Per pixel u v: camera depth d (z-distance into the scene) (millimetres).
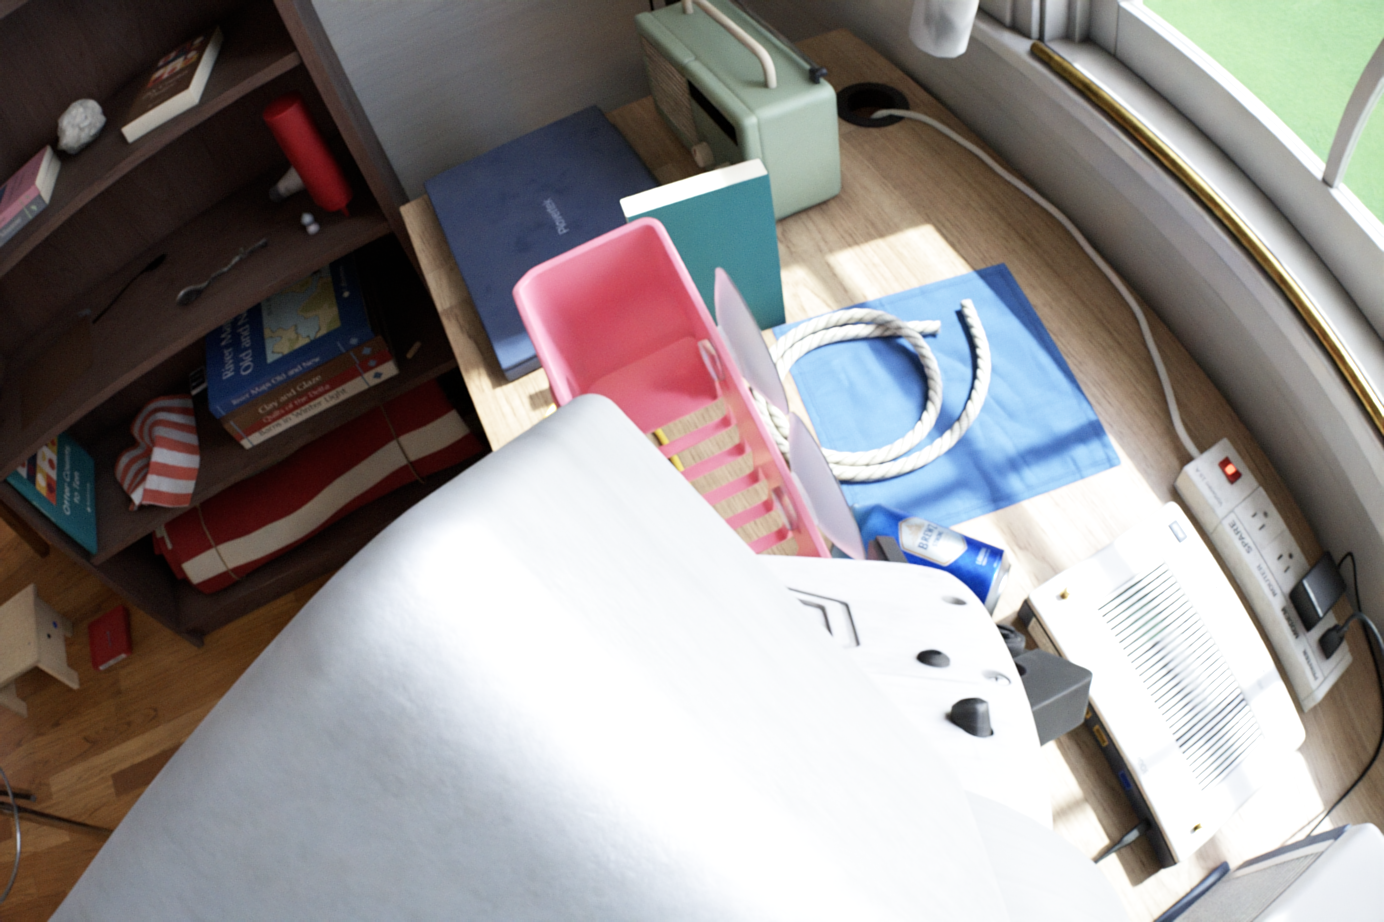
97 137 894
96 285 1195
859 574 184
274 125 933
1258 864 397
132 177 1094
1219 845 480
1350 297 501
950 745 115
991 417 694
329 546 1558
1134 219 712
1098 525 631
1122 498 637
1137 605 555
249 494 1507
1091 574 573
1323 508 581
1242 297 589
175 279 1138
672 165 908
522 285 271
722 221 656
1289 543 554
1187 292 683
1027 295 749
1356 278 481
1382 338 473
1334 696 502
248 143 1165
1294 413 588
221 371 1265
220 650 1590
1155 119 624
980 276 767
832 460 689
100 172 831
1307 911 277
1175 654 530
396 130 1312
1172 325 730
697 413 745
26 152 933
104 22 860
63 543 1212
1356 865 280
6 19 765
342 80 1054
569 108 1422
